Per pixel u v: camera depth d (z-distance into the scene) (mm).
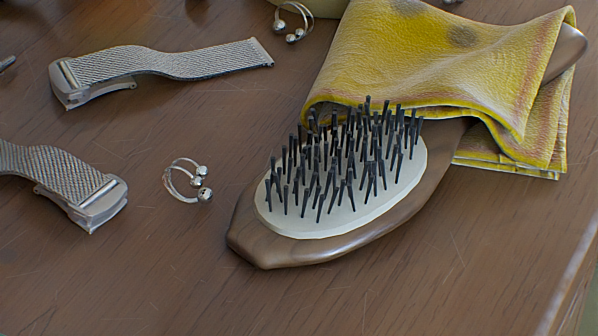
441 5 785
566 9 733
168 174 639
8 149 656
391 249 626
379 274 613
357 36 722
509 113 674
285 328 583
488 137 682
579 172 678
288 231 609
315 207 616
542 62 703
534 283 615
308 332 583
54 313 581
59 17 749
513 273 619
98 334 573
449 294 606
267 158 669
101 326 577
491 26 758
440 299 603
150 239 620
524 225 645
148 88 706
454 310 599
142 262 608
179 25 751
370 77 697
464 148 675
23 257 605
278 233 611
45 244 612
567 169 679
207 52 729
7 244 611
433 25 740
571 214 653
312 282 606
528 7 790
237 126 687
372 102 671
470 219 645
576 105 721
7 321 575
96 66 694
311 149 622
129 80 703
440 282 612
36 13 750
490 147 676
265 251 604
